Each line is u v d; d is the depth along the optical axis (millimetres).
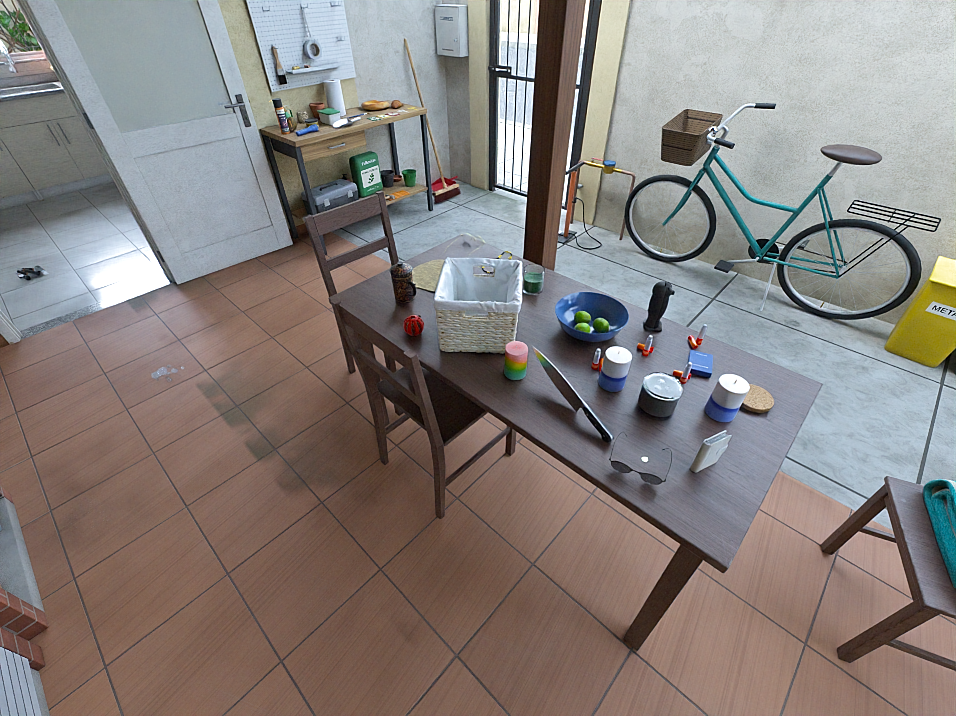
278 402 2325
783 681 1383
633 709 1339
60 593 1623
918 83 2181
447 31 3767
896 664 1411
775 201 2833
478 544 1732
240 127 3013
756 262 3086
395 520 1814
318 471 1999
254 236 3422
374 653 1462
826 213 2682
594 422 1170
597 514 1816
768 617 1521
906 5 2089
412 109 3562
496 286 1529
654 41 2863
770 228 2926
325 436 2149
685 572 1079
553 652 1454
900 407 2218
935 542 1249
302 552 1721
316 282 3219
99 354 2651
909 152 2317
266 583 1636
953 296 2213
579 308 1567
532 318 1579
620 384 1283
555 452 1145
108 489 1950
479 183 4502
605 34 3025
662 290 1408
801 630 1488
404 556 1702
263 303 3027
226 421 2233
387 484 1941
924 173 2316
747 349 2573
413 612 1553
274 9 2944
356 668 1431
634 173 3373
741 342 2622
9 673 1272
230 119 2953
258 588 1624
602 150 3439
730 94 2723
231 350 2655
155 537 1779
